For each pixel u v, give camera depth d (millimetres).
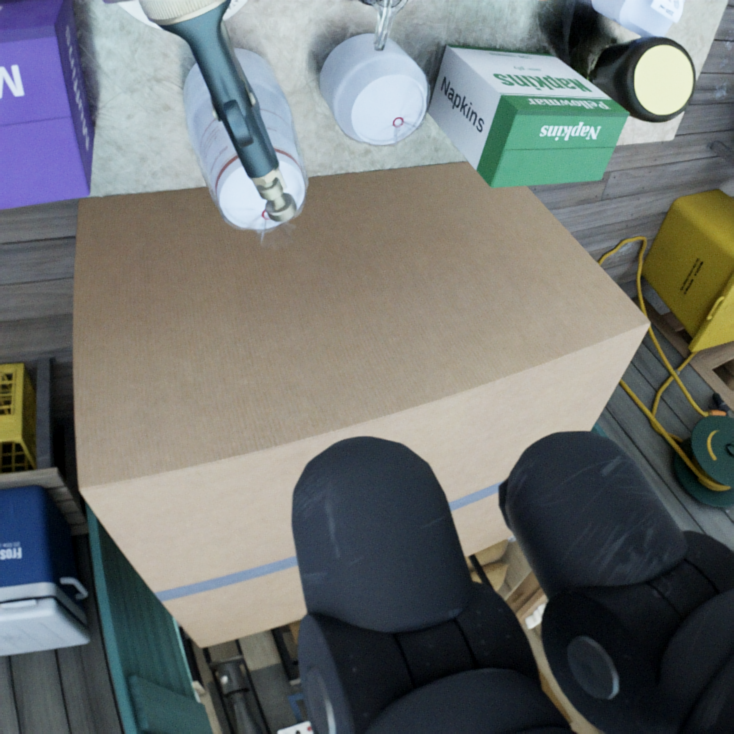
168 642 1104
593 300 1019
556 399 983
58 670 1018
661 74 562
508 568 4090
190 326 806
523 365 870
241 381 747
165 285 860
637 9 573
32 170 336
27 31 294
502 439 975
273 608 1013
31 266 1314
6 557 973
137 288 840
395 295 950
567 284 1045
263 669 3125
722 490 1968
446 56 550
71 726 902
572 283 1050
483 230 1139
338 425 723
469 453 946
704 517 1912
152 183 478
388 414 754
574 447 67
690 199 2641
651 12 585
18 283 1320
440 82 560
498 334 916
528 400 929
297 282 931
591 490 61
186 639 3119
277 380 763
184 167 486
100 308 788
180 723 845
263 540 808
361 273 978
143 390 694
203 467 632
